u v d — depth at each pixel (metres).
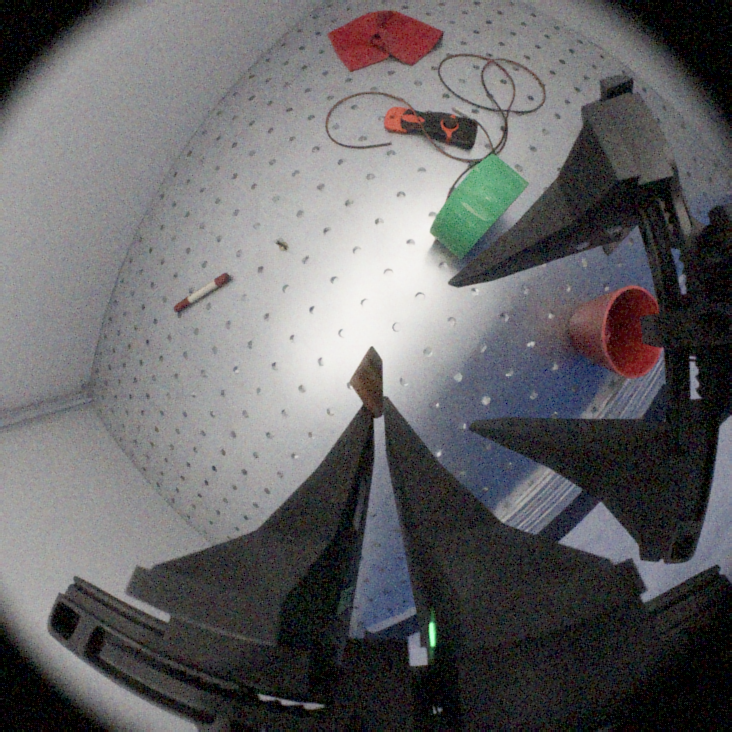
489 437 0.098
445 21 0.239
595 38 0.177
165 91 0.241
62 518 0.274
